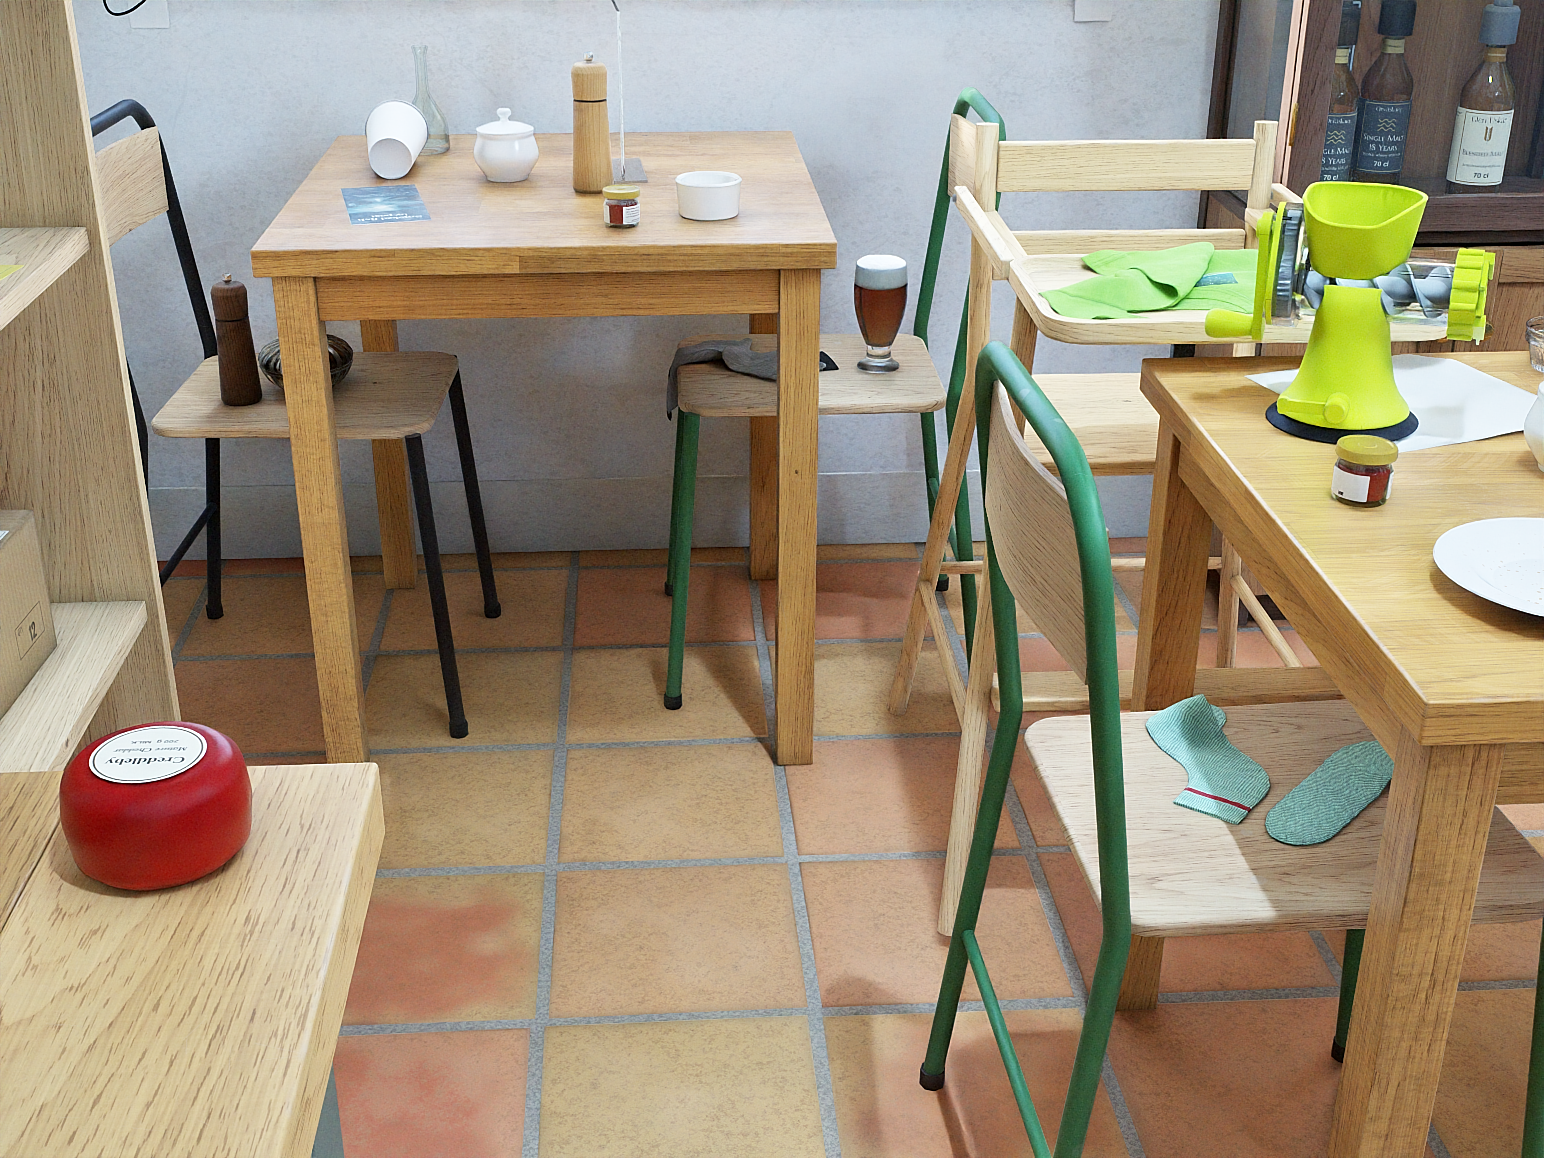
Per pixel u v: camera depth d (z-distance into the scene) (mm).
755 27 2815
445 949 2113
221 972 680
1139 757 1622
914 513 3172
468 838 2328
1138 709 1871
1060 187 2189
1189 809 1543
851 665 2769
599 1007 2017
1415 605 1251
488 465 3092
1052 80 2878
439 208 2326
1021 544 1397
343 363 2518
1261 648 2822
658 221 2263
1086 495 1239
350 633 2370
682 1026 1987
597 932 2144
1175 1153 1808
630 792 2431
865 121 2887
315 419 2243
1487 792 1179
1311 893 1430
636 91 2845
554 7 2784
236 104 2815
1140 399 2195
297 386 2224
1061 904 2197
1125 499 3186
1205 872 1456
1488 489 1447
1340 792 1562
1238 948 2117
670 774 2474
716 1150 1811
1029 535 1375
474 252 2149
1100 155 2174
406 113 2525
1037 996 2036
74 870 742
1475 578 1254
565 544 3155
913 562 3119
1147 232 2218
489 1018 2000
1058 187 2188
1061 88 2884
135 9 2711
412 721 2608
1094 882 1445
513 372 3025
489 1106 1869
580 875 2253
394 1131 1835
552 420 3065
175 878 722
